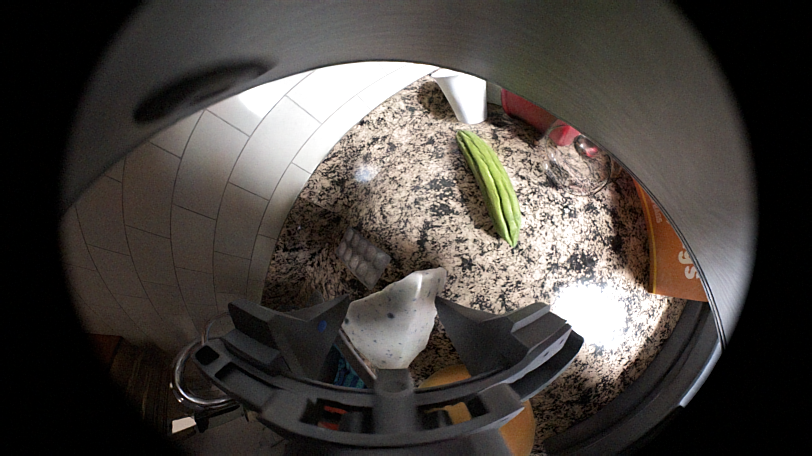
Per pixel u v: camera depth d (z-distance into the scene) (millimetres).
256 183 117
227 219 94
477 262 119
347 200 235
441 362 77
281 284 195
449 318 69
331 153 172
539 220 100
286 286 206
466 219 143
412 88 182
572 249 69
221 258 91
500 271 103
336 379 116
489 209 114
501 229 99
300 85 89
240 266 123
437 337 97
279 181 143
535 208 106
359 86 140
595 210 61
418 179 198
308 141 147
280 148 122
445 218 155
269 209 147
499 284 98
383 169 248
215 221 78
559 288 62
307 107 116
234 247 110
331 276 205
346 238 214
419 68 166
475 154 127
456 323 60
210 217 71
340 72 108
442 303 82
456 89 134
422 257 149
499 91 149
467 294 109
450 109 242
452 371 51
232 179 86
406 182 207
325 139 163
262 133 93
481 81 113
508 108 126
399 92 175
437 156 199
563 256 72
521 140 138
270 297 178
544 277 76
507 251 108
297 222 183
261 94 64
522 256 97
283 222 173
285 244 179
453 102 166
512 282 92
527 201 113
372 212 215
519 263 96
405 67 153
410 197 191
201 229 61
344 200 231
